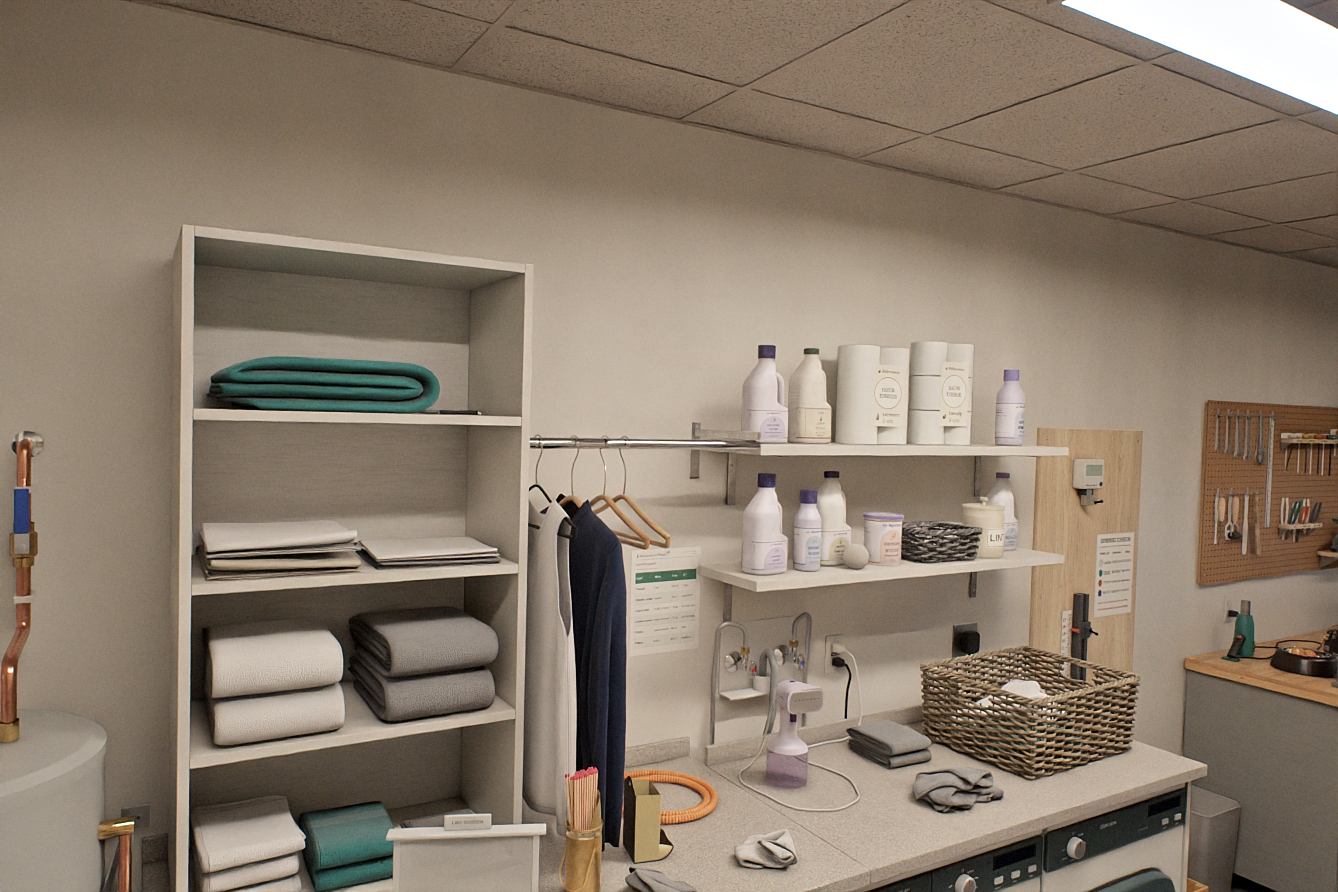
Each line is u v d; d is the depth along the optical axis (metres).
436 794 2.108
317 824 1.791
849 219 2.710
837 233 2.689
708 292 2.466
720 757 2.424
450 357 2.082
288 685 1.615
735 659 2.539
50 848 1.359
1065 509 3.257
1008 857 2.147
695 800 2.188
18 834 1.313
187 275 1.503
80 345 1.740
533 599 1.896
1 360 1.679
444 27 1.850
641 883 1.702
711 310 2.473
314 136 1.939
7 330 1.681
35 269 1.699
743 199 2.512
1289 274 4.024
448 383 2.082
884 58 1.947
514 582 1.844
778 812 2.134
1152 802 2.446
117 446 1.778
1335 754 3.250
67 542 1.743
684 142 2.408
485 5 1.742
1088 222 3.288
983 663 2.810
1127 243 3.412
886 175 2.779
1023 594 3.189
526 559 1.832
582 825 1.722
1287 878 3.381
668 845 1.894
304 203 1.934
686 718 2.486
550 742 1.872
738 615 2.562
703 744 2.519
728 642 2.541
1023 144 2.513
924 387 2.711
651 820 1.880
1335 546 4.173
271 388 1.576
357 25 1.851
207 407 1.832
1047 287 3.187
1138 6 1.535
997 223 3.042
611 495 2.340
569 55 1.973
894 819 2.113
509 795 1.860
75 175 1.725
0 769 1.351
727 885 1.794
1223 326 3.770
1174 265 3.573
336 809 1.860
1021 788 2.313
